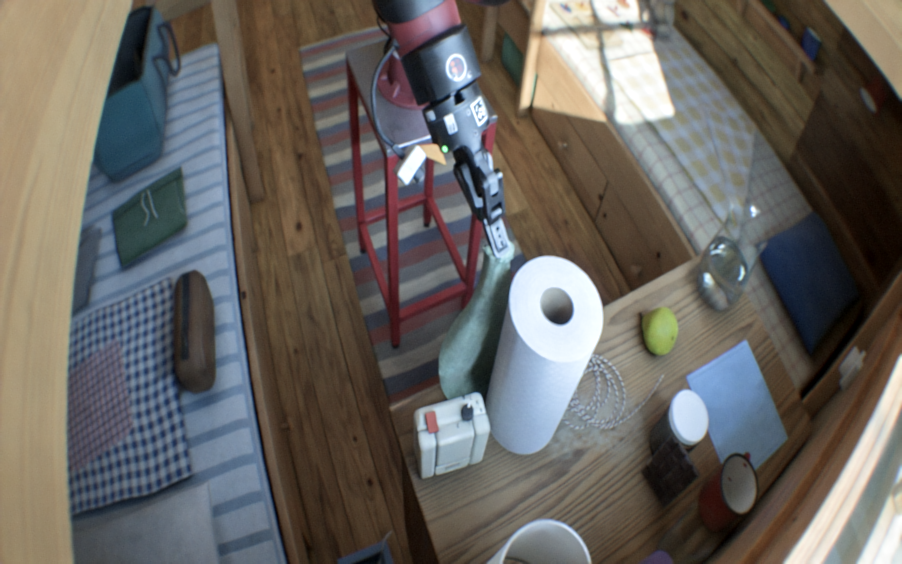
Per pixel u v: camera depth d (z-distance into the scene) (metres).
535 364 0.576
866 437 0.353
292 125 2.110
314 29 2.497
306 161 1.972
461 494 0.702
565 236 1.894
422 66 0.512
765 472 0.739
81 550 0.653
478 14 2.690
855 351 0.749
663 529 0.688
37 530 0.127
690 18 2.076
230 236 1.285
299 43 2.439
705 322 0.898
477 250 1.458
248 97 1.937
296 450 1.380
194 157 1.376
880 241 1.289
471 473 0.720
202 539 0.762
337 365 1.536
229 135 1.502
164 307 1.095
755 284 1.336
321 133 2.058
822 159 1.528
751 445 0.765
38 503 0.135
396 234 1.240
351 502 1.324
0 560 0.090
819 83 1.447
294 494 1.176
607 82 1.749
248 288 1.244
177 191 1.280
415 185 1.945
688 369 0.841
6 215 0.147
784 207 1.550
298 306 1.627
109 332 1.033
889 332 0.555
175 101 1.511
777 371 0.853
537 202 1.968
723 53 1.938
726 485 0.724
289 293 1.649
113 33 0.346
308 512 1.292
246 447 0.964
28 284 0.167
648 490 0.721
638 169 1.593
